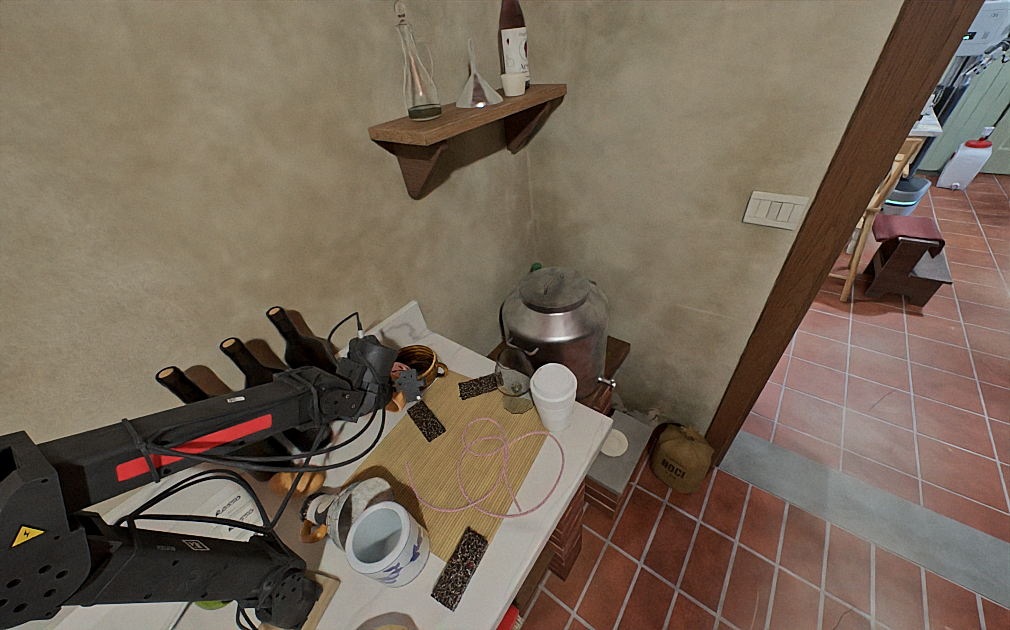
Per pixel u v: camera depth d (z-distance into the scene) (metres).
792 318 0.975
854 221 0.788
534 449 0.708
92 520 0.319
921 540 1.278
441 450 0.726
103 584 0.308
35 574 0.259
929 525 1.311
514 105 0.804
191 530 0.652
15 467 0.290
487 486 0.660
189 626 0.542
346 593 0.555
